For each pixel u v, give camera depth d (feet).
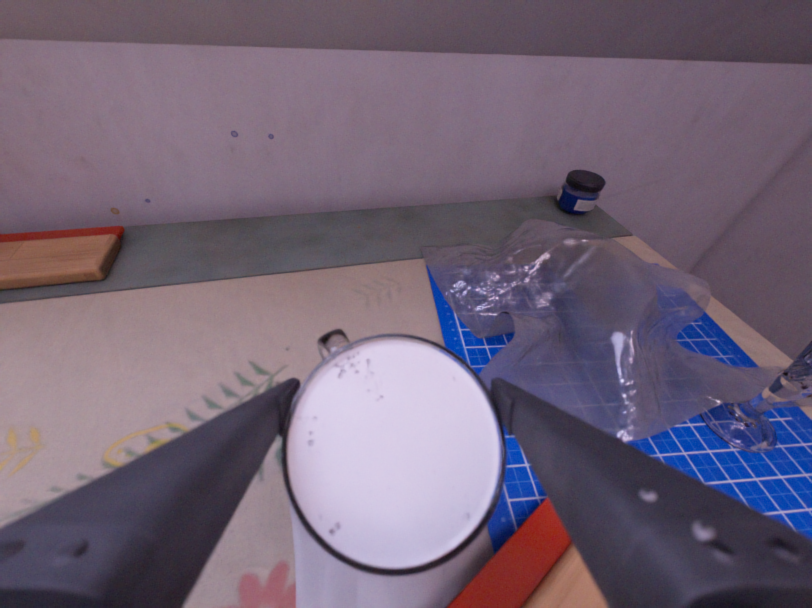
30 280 1.330
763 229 2.847
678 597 0.185
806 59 2.039
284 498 0.887
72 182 1.566
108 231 1.570
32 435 0.956
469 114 1.796
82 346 1.170
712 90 2.055
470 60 1.619
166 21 1.229
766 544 0.202
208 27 1.276
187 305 1.332
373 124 1.713
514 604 0.718
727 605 0.181
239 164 1.689
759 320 2.950
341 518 0.401
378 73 1.563
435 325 1.344
